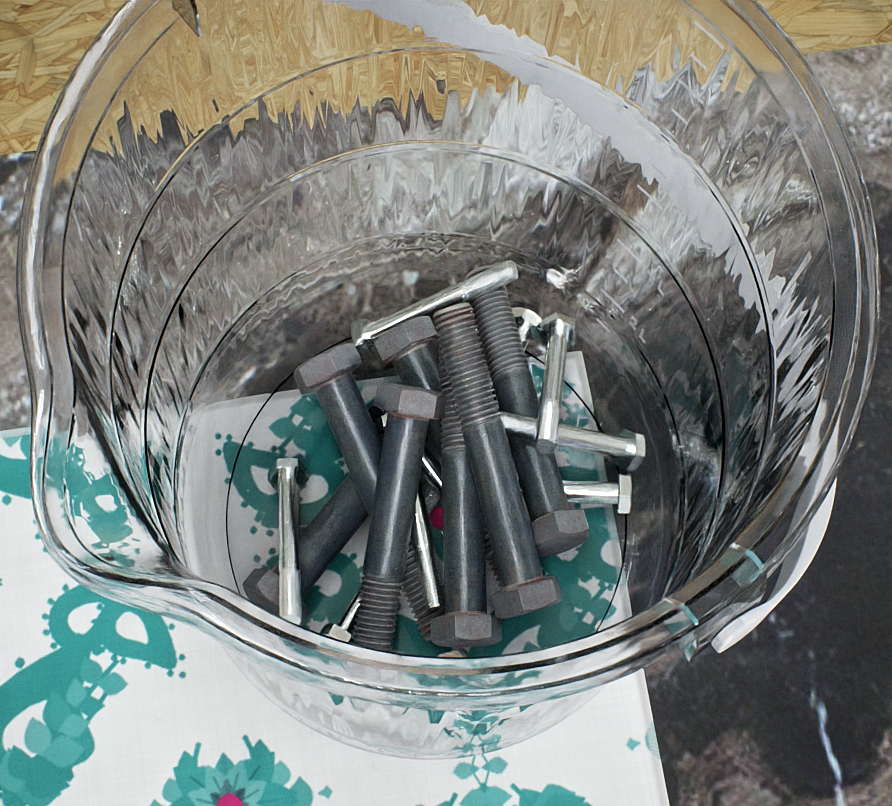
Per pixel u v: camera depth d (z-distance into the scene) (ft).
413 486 3.114
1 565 3.250
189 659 3.207
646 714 3.204
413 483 3.113
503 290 3.322
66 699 3.176
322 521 3.205
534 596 3.062
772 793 3.170
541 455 3.218
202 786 3.136
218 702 3.184
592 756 3.177
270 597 3.134
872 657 3.255
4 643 3.204
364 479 3.177
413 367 3.225
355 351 3.198
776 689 3.230
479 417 3.094
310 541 3.190
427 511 3.263
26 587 3.238
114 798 3.124
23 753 3.143
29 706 3.170
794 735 3.204
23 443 3.325
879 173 3.571
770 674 3.238
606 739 3.187
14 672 3.188
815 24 6.501
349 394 3.185
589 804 3.150
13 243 3.456
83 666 3.196
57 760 3.142
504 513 3.084
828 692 3.231
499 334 3.282
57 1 6.421
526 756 3.173
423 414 3.087
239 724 3.173
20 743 3.149
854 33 6.494
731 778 3.176
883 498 3.353
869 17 6.518
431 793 3.146
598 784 3.161
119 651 3.207
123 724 3.166
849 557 3.314
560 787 3.157
